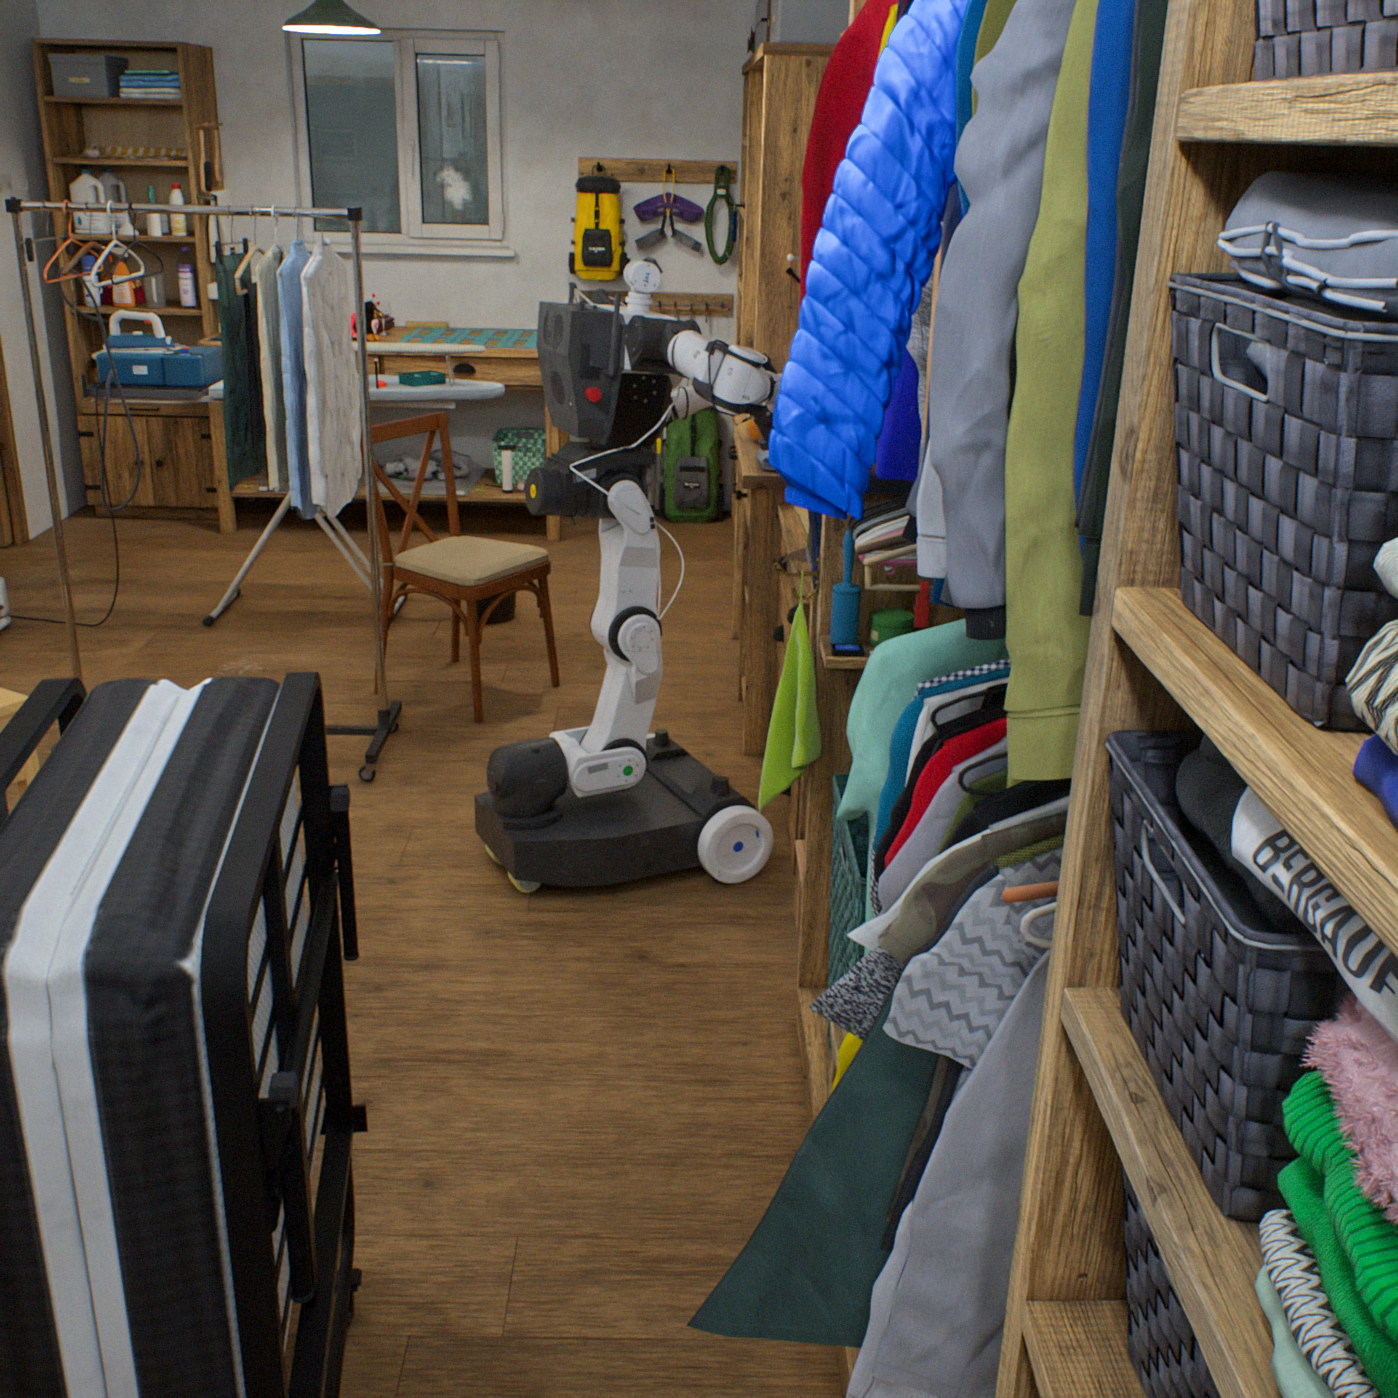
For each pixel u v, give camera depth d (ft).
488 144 22.888
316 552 21.784
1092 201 3.180
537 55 22.253
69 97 21.101
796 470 4.807
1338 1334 2.156
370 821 13.456
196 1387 5.128
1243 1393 2.301
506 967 11.180
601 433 11.314
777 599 14.493
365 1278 8.141
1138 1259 3.349
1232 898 2.835
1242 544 2.526
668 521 24.007
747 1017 10.628
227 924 4.649
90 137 22.559
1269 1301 2.370
